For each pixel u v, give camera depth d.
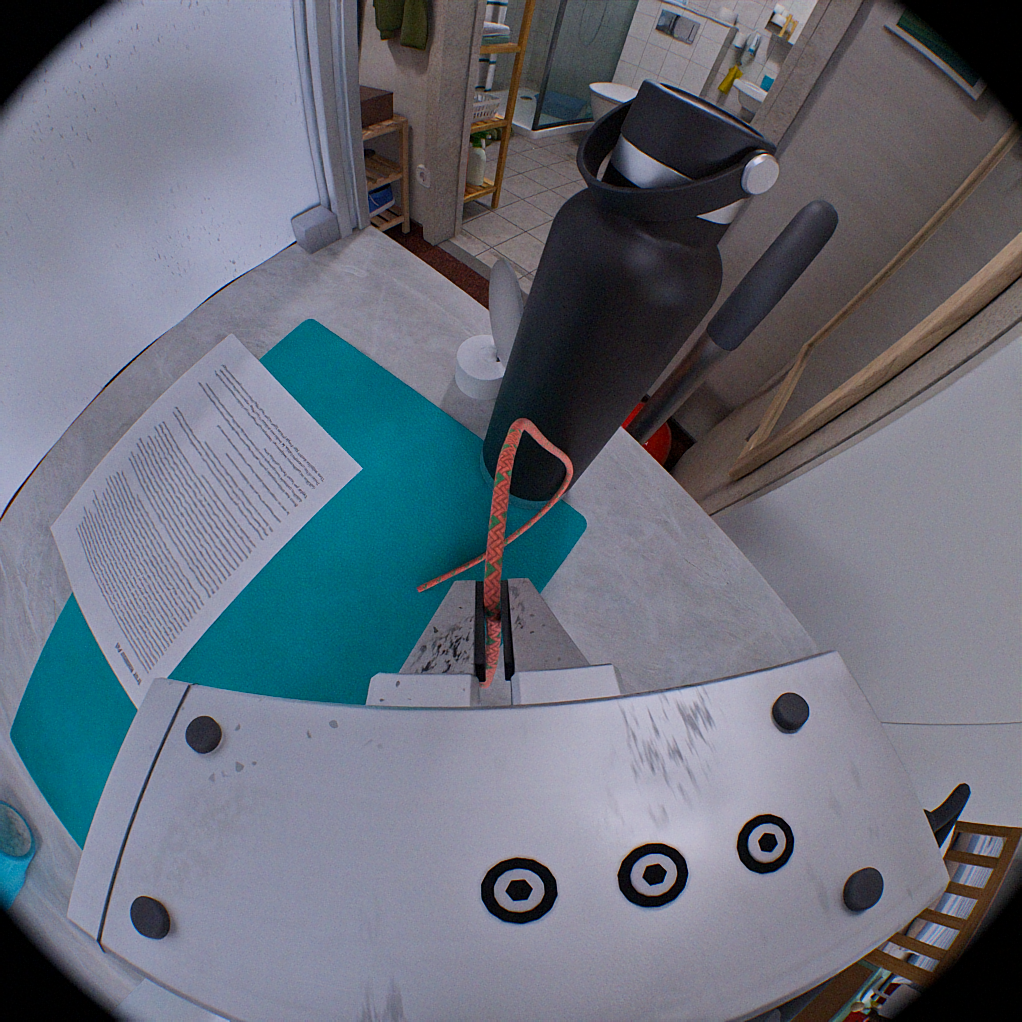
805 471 0.338
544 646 0.084
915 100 0.171
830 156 0.385
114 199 0.167
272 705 0.051
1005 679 0.193
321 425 0.307
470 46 0.674
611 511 0.322
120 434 0.282
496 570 0.097
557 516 0.310
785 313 0.708
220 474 0.283
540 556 0.300
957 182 0.218
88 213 0.155
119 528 0.254
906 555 0.278
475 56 0.718
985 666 0.219
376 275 0.366
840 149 0.359
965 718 0.263
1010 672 0.185
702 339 0.384
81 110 0.078
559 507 0.313
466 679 0.074
